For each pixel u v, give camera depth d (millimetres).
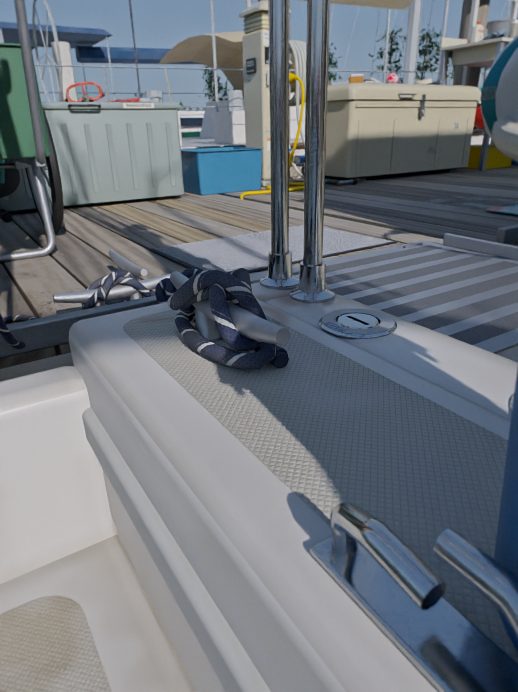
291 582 250
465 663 201
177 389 433
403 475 319
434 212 2156
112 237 1811
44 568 605
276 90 606
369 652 214
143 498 430
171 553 375
